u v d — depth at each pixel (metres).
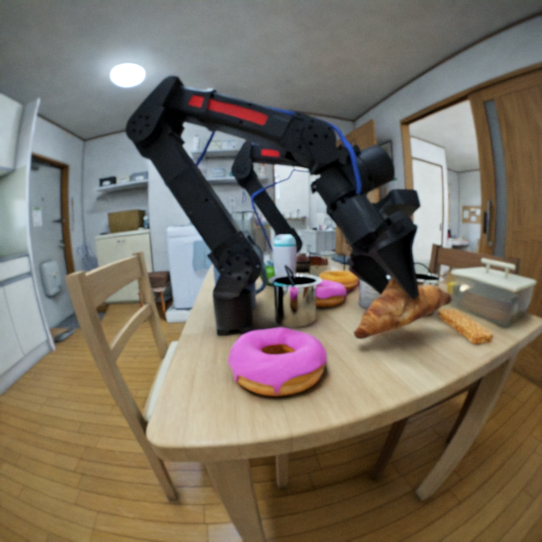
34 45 0.428
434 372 0.211
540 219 0.743
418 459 0.620
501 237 1.066
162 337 0.773
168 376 0.230
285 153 0.304
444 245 3.364
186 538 0.377
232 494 0.217
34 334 1.144
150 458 0.453
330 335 0.326
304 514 0.489
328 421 0.169
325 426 0.164
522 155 0.755
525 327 0.257
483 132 0.987
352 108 2.263
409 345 0.277
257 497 0.560
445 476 0.403
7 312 0.887
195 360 0.266
